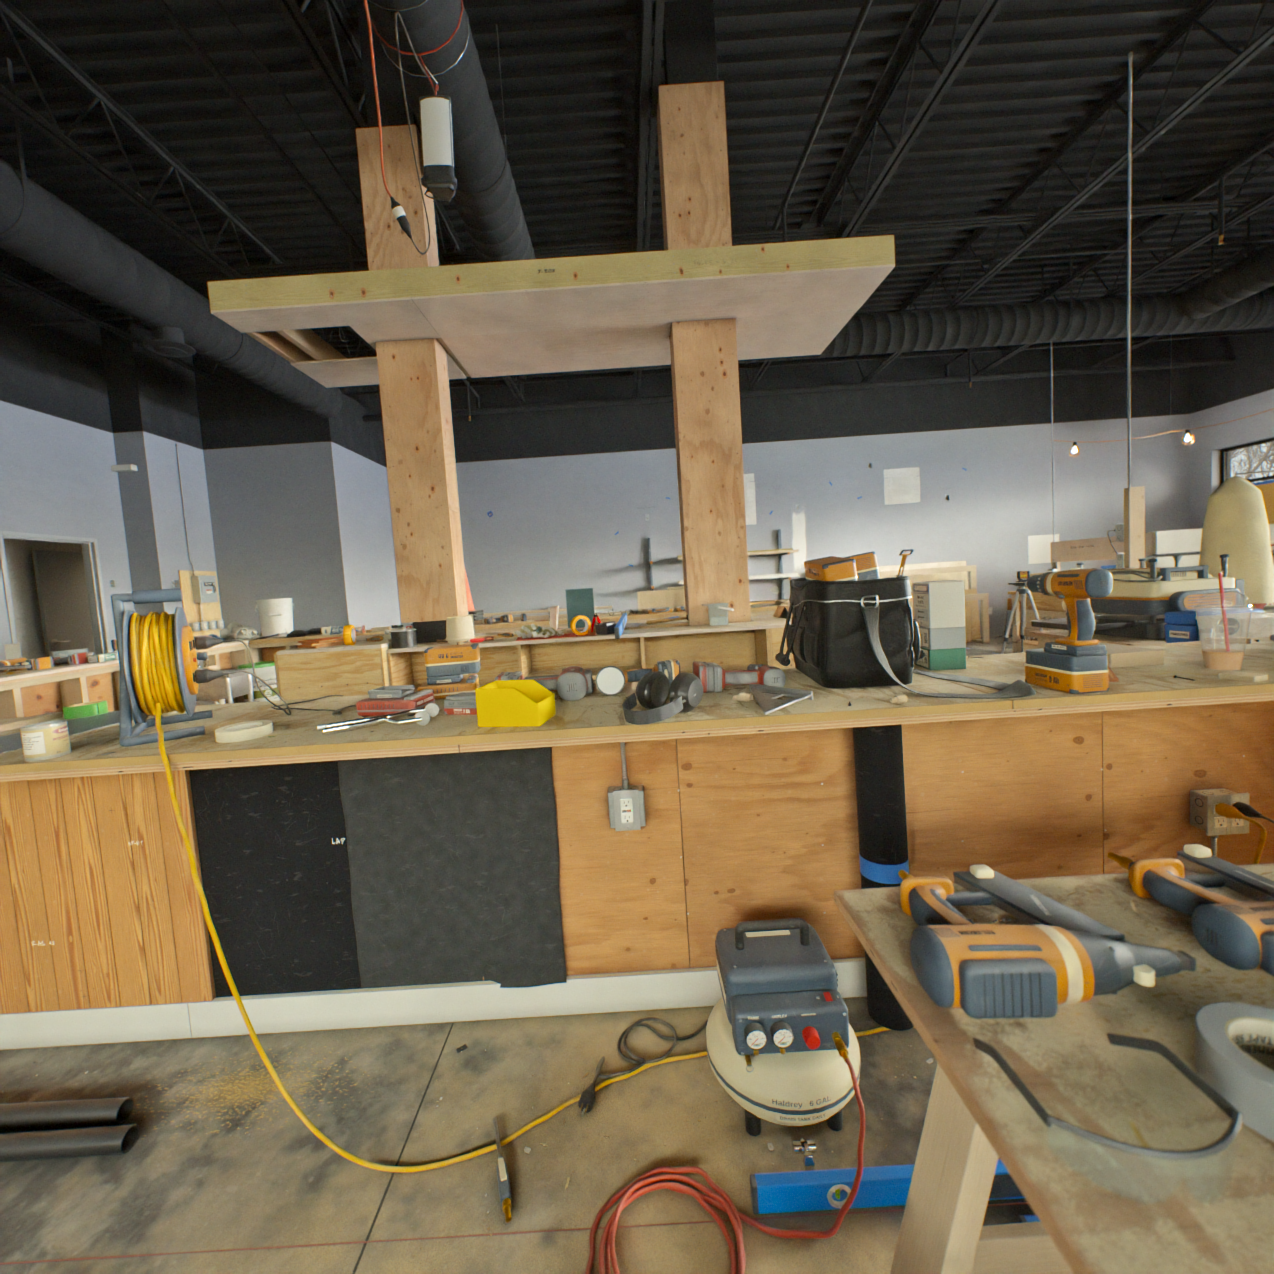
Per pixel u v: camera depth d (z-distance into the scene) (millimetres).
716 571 3393
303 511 7424
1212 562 3545
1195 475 8951
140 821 1618
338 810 1633
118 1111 1425
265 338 3228
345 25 3229
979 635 8678
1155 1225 413
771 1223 1092
